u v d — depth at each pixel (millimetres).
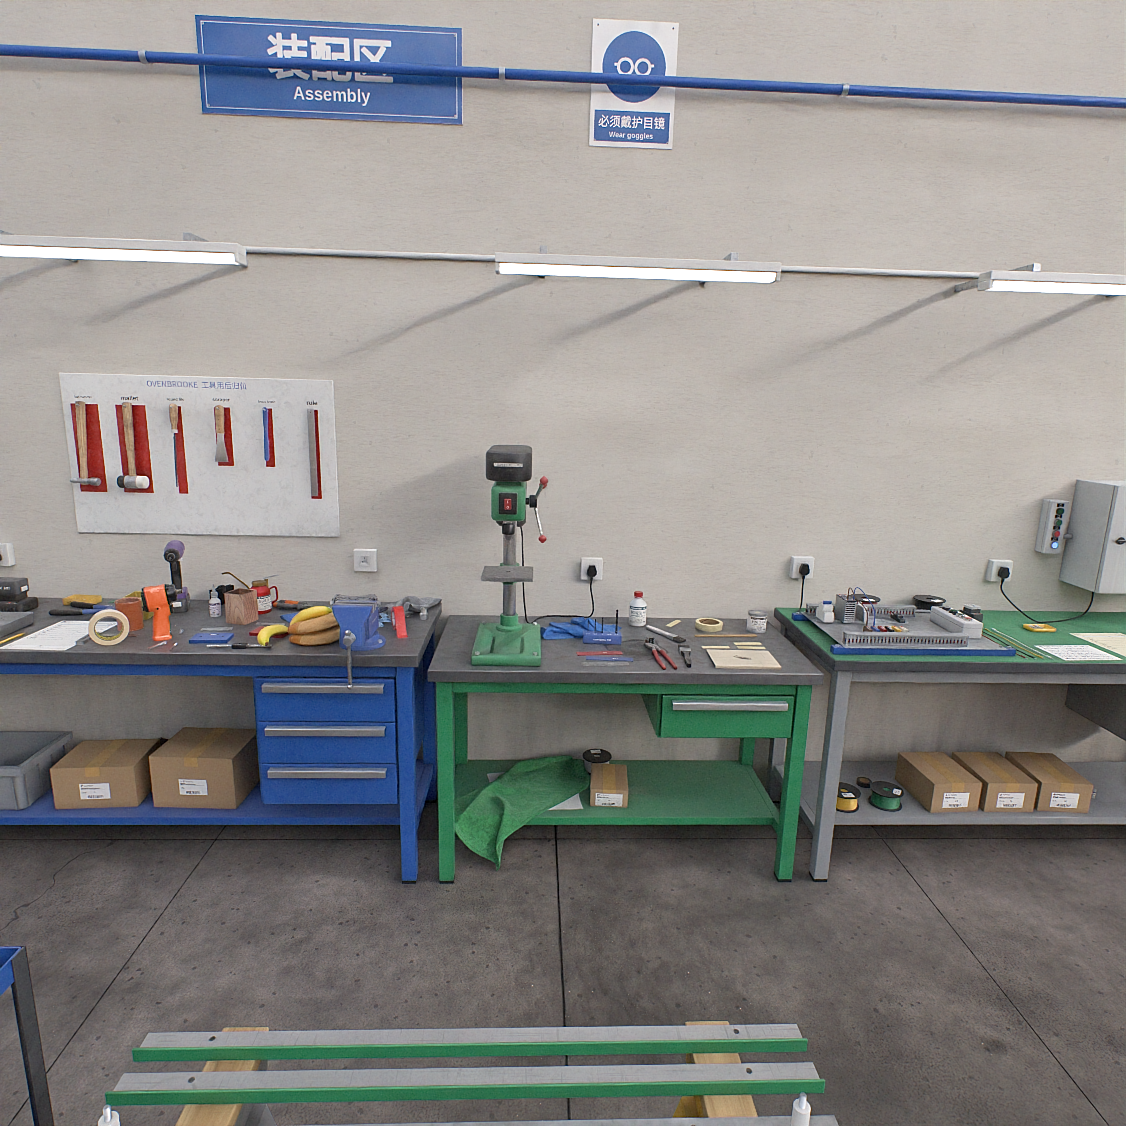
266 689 2324
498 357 2748
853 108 2611
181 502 2805
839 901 2500
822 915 2429
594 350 2757
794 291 2740
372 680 2359
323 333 2703
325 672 2359
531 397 2785
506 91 2552
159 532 2827
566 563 2934
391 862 2645
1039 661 2422
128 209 2584
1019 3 2559
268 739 2389
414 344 2725
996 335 2807
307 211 2610
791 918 2411
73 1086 1765
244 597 2562
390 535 2879
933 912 2458
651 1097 1777
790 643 2695
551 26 2514
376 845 2742
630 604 2846
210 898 2432
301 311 2683
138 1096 991
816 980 2153
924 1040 1958
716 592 2987
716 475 2881
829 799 2526
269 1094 1000
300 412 2750
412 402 2771
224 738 2741
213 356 2704
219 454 2735
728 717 2440
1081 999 2109
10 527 2811
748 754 3049
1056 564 3022
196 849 2690
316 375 2735
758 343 2776
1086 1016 2050
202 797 2625
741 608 3007
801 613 2820
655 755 3137
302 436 2770
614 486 2874
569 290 2706
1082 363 2844
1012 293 2775
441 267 2670
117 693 2975
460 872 2599
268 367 2721
